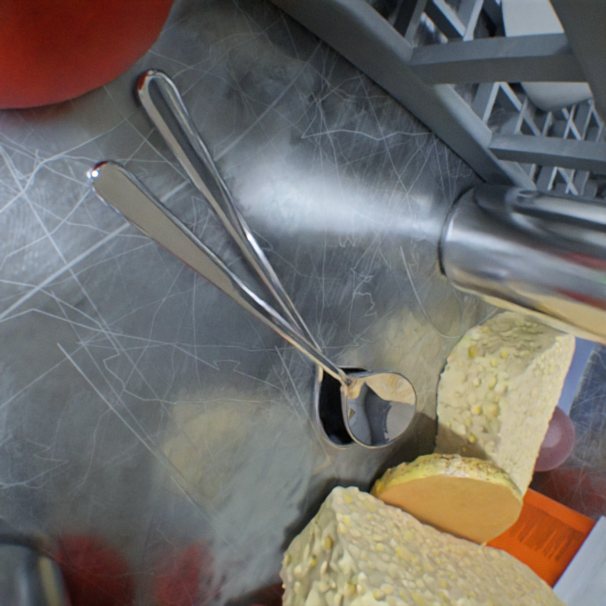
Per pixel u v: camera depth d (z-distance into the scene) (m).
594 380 0.472
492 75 0.107
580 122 0.242
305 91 0.127
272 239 0.138
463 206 0.182
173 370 0.131
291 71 0.121
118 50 0.062
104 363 0.116
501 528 0.219
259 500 0.177
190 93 0.106
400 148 0.160
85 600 0.136
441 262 0.200
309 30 0.120
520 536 0.366
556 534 0.357
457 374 0.231
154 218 0.108
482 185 0.186
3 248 0.090
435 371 0.233
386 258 0.176
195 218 0.119
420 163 0.170
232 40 0.107
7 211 0.088
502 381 0.210
